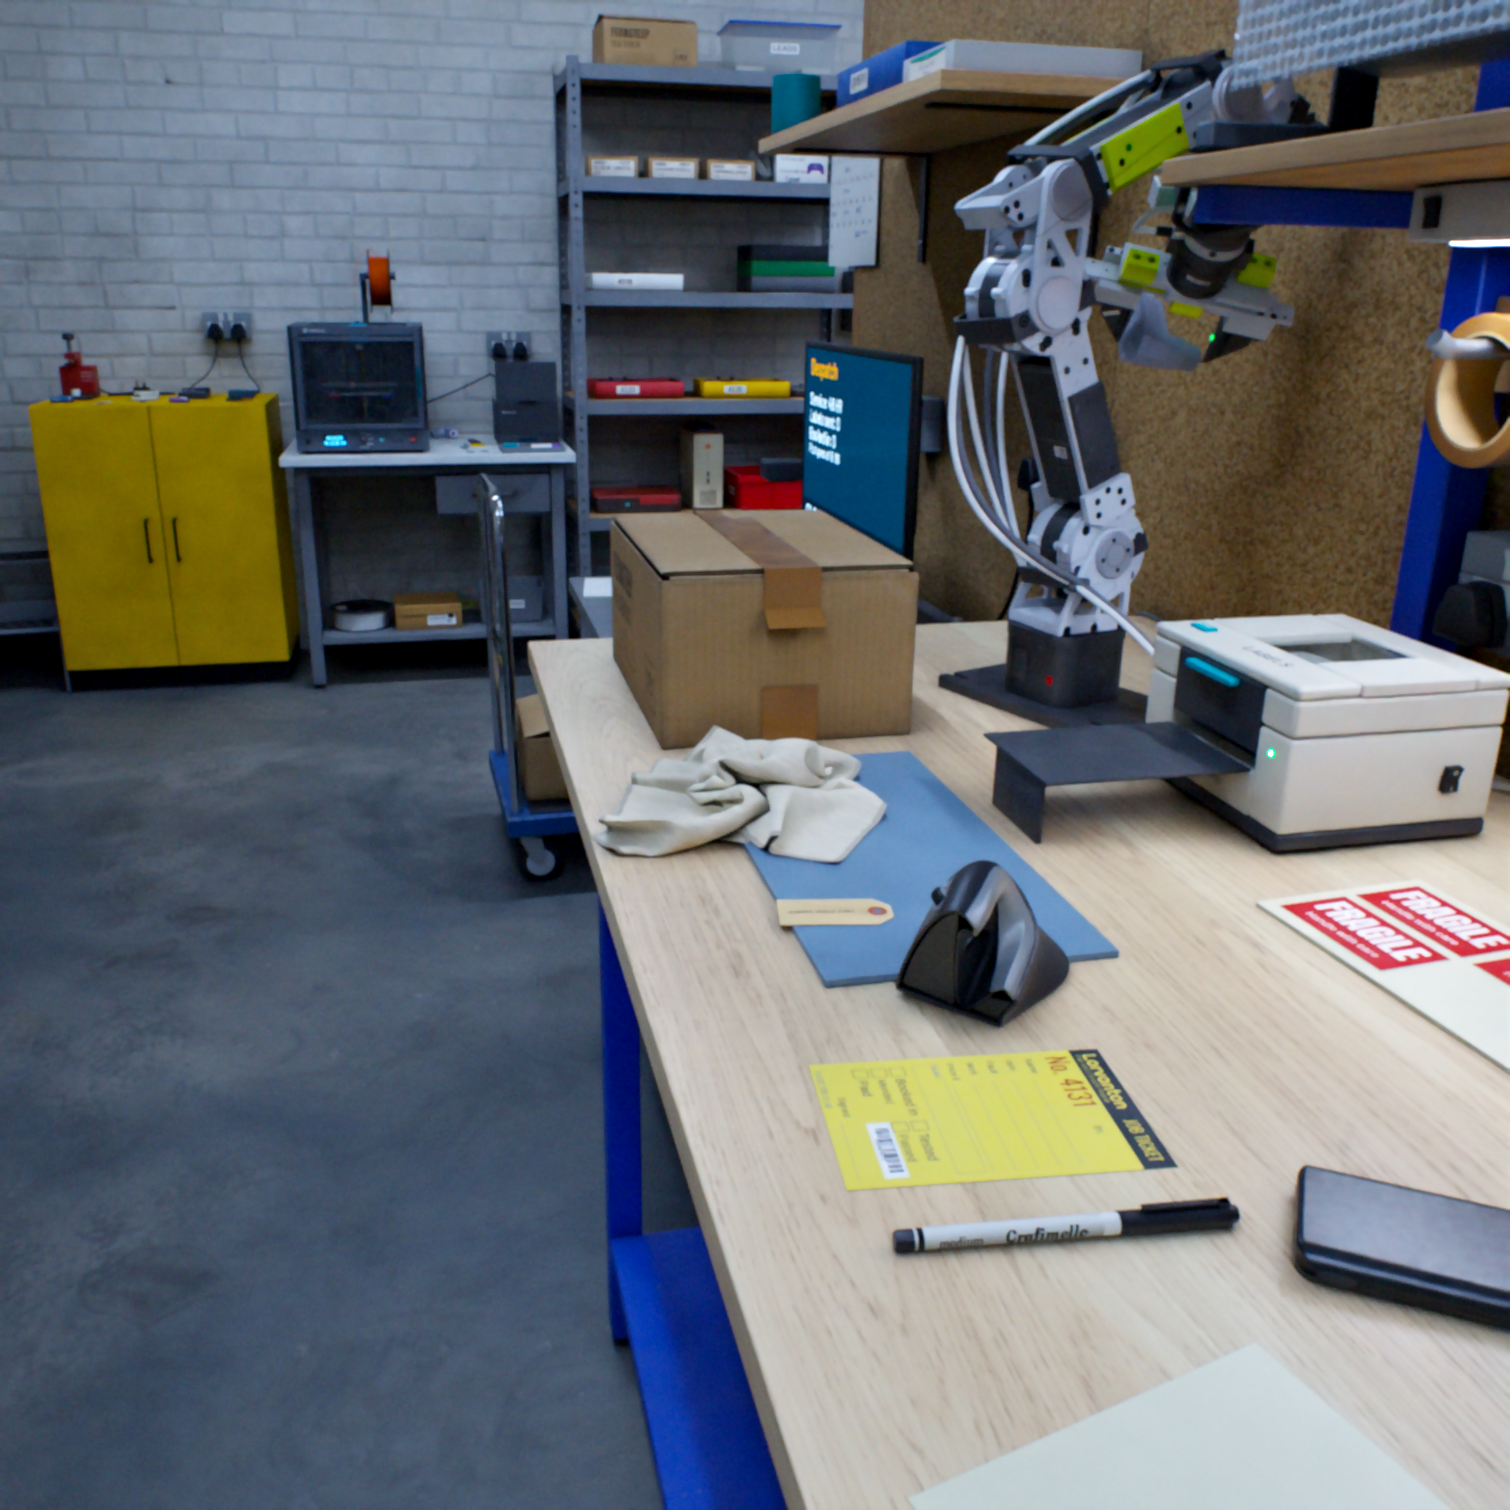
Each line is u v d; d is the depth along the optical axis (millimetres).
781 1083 665
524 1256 1871
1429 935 819
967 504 2178
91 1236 1894
